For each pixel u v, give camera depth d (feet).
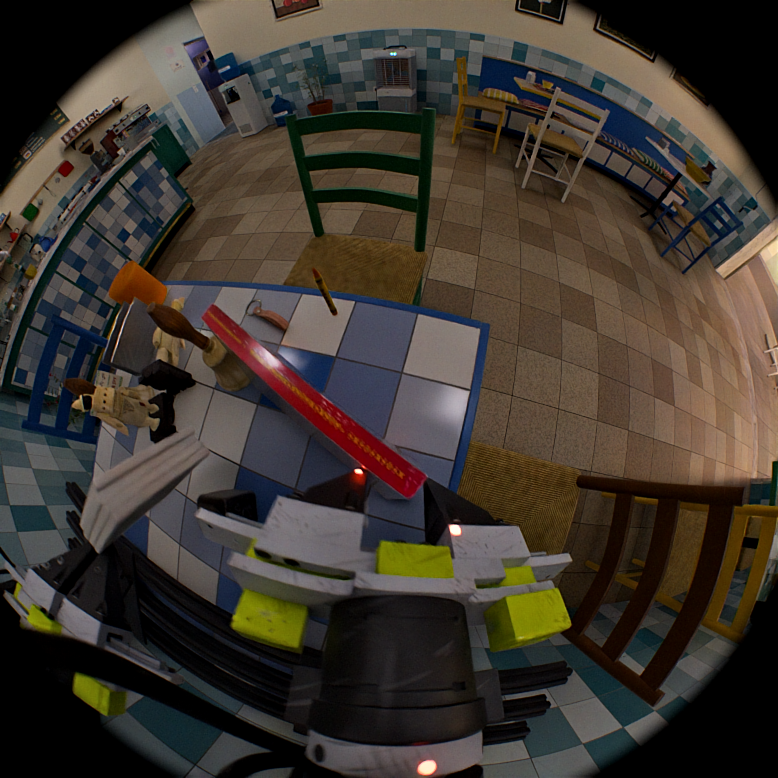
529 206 4.206
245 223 4.706
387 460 0.447
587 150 2.663
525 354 3.418
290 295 1.096
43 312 1.998
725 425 2.523
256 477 0.910
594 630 1.662
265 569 0.238
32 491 0.850
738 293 3.222
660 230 4.012
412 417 0.920
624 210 4.206
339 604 0.238
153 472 0.390
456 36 2.444
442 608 0.214
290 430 0.945
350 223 4.310
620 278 3.632
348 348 1.004
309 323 1.049
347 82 4.980
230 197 5.201
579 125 3.524
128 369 1.020
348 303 1.056
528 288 3.680
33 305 1.689
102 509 0.250
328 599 0.242
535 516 1.621
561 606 0.209
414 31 2.529
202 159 6.912
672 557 1.216
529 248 3.892
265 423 0.960
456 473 0.861
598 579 1.034
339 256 2.310
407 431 0.910
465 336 0.978
